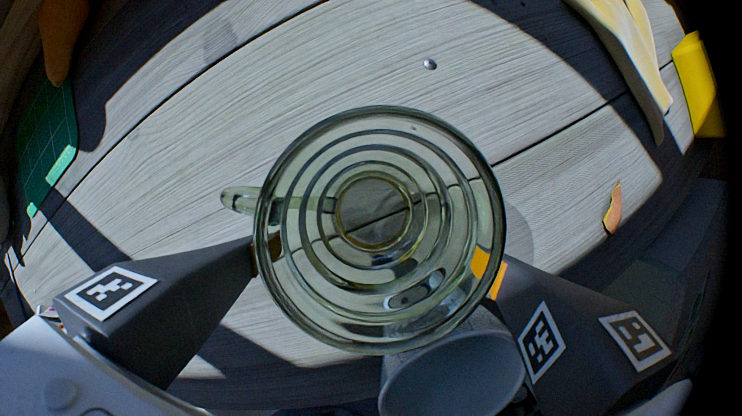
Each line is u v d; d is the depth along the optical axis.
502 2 0.101
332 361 0.173
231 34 0.162
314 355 0.177
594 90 0.085
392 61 0.135
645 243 0.071
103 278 0.055
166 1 0.174
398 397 0.118
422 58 0.129
